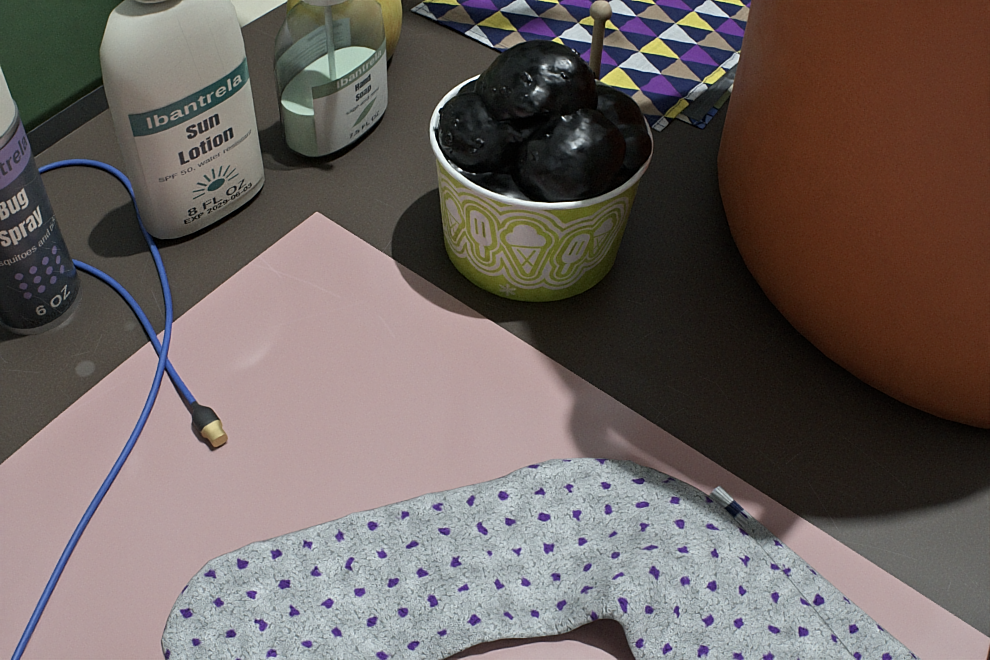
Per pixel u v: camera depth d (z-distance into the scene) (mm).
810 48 410
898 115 377
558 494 439
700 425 477
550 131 453
